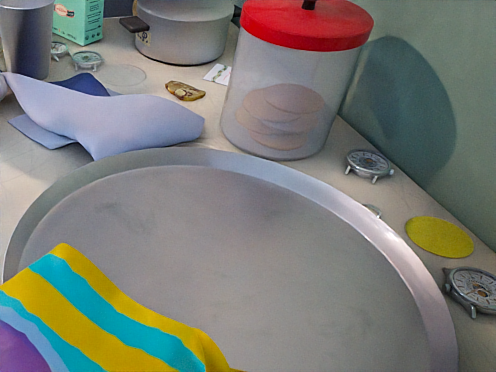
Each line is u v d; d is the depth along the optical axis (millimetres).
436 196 481
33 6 648
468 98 438
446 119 461
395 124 519
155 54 691
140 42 706
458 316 376
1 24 613
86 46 736
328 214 456
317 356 347
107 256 418
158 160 508
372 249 423
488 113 423
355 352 350
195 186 487
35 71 643
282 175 484
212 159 506
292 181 480
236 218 453
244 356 348
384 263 411
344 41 440
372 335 360
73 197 474
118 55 713
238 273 404
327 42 438
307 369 340
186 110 552
